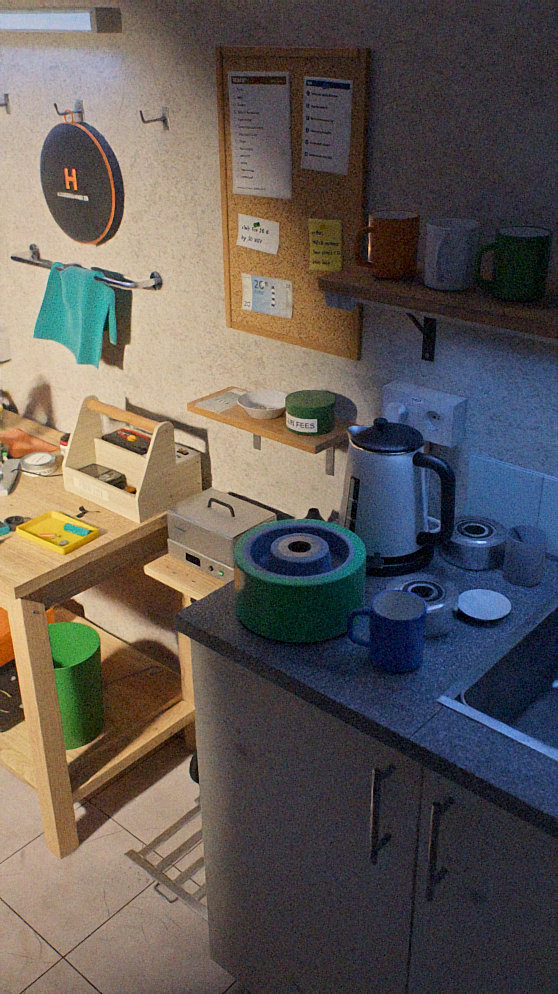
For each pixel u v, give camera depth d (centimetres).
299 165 168.3
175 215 194.9
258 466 205.1
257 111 170.2
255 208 178.6
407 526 154.7
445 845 127.8
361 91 154.3
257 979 176.0
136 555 207.6
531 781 114.7
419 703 127.8
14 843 223.0
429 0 142.9
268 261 181.0
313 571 140.5
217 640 142.1
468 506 170.1
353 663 135.8
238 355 197.1
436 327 162.2
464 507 171.8
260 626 140.2
